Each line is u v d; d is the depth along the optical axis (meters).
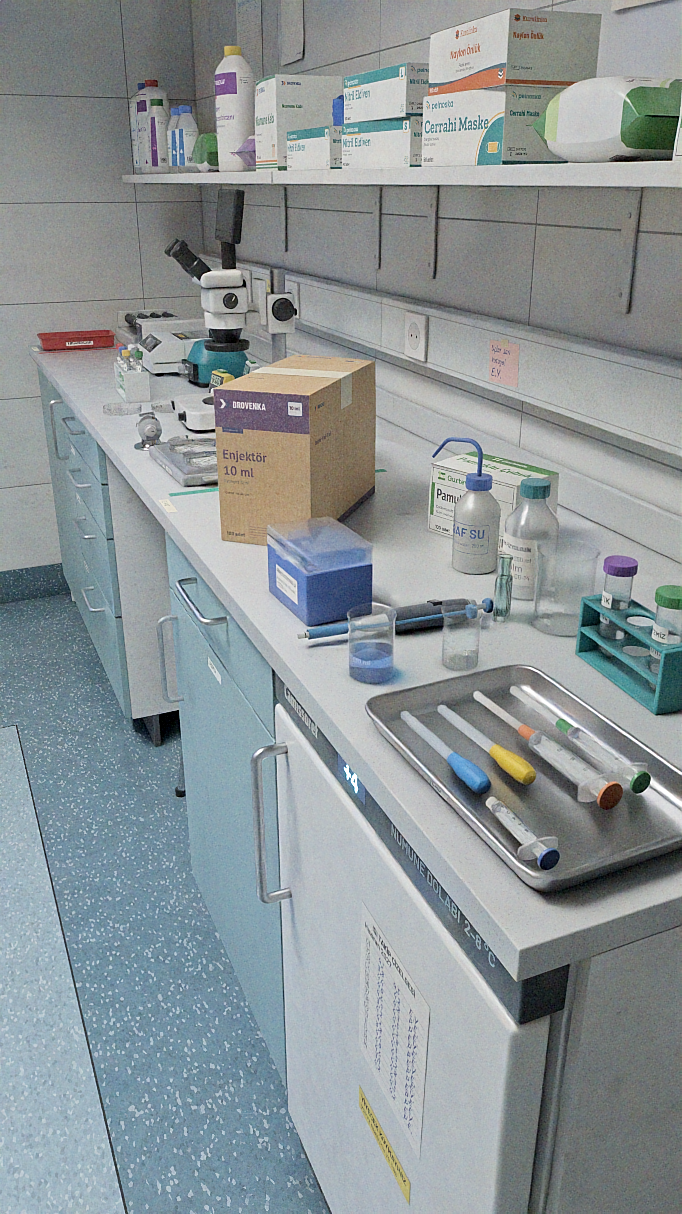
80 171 3.029
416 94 1.321
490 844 0.753
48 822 2.272
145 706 2.513
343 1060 1.147
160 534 2.351
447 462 1.418
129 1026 1.724
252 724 1.312
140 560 2.356
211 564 1.327
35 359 2.953
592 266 1.425
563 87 1.143
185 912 1.993
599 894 0.714
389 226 1.998
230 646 1.355
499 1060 0.751
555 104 1.029
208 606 1.440
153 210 3.157
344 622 1.153
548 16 1.089
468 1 1.607
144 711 2.517
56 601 3.466
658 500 1.374
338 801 1.010
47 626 3.271
